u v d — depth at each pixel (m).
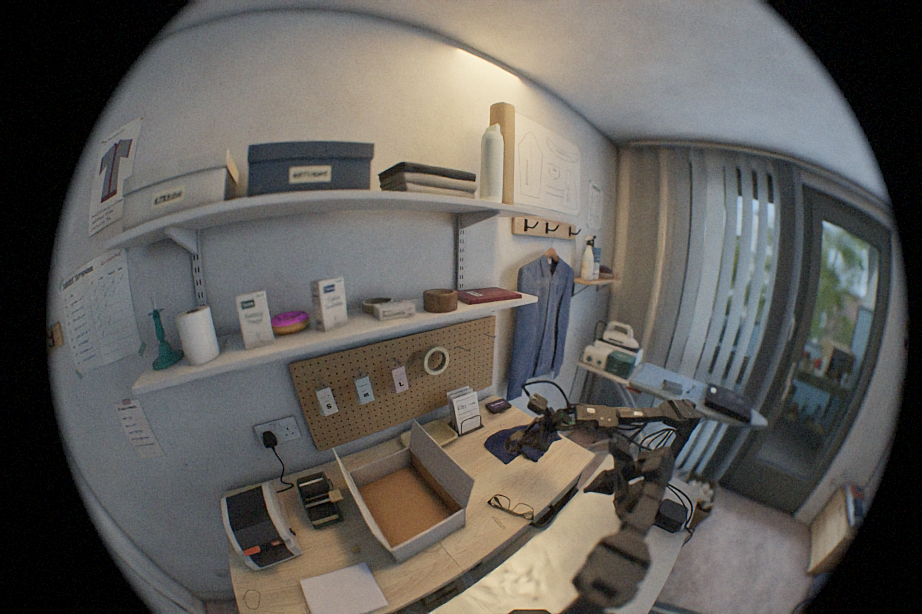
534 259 1.201
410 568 0.454
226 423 0.508
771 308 0.868
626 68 0.611
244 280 0.494
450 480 0.621
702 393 1.144
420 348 0.900
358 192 0.450
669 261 1.482
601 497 0.760
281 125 0.422
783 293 0.786
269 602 0.234
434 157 0.746
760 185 0.752
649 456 0.426
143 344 0.288
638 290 1.606
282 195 0.355
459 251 0.903
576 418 0.613
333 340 0.502
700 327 1.311
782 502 0.706
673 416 0.536
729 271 1.101
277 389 0.616
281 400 0.629
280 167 0.344
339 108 0.504
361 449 0.857
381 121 0.596
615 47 0.501
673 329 1.581
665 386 1.209
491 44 0.624
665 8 0.200
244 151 0.384
